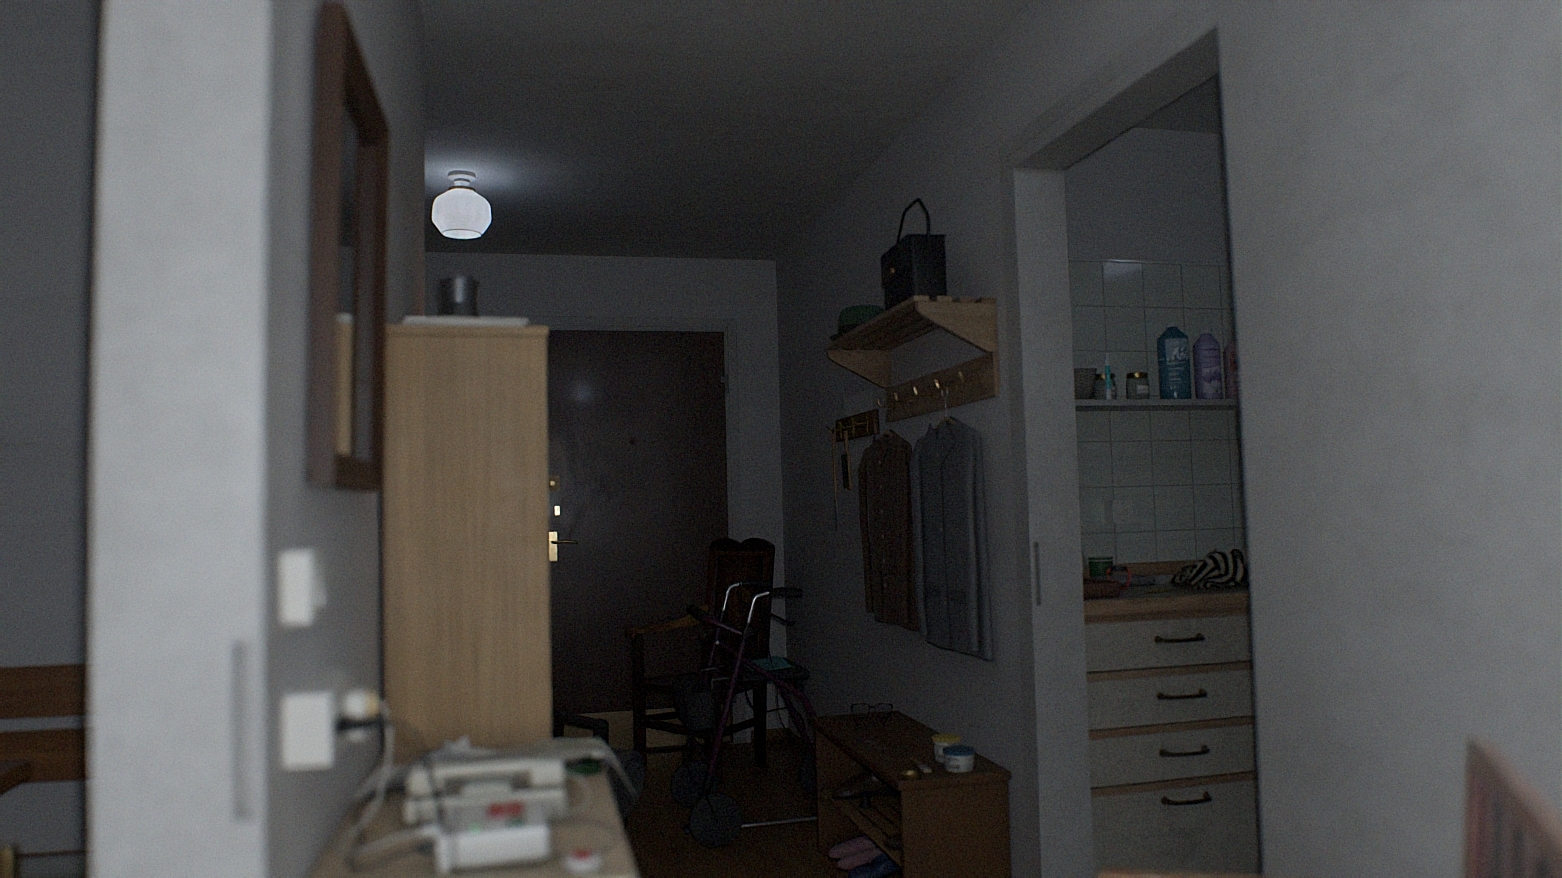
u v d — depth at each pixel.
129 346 0.959
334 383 1.233
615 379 5.220
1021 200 2.764
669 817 4.019
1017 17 2.755
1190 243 3.628
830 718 3.580
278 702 1.025
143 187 0.971
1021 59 2.737
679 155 3.790
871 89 3.225
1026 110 2.715
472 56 2.906
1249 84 1.728
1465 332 1.267
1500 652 1.220
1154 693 2.828
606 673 5.109
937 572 3.149
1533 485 1.169
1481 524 1.247
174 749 0.943
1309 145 1.570
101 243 0.959
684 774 4.111
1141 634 2.831
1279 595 1.674
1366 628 1.462
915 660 3.547
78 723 2.327
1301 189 1.594
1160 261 3.592
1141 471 3.522
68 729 2.281
